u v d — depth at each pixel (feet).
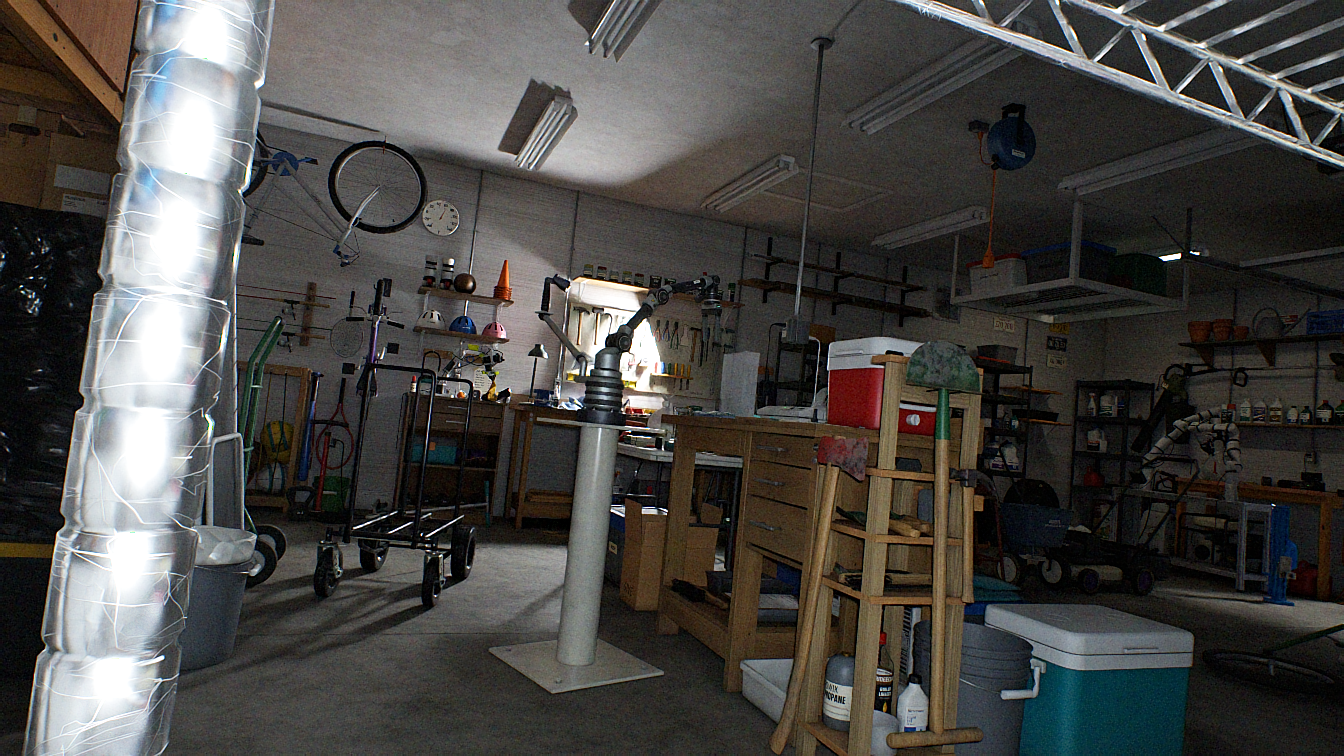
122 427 0.502
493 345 19.779
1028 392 24.676
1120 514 23.042
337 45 13.518
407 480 12.566
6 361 6.631
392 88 15.149
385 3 11.910
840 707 6.285
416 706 6.876
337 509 17.588
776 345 22.973
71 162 8.194
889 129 14.701
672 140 16.396
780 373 22.998
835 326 23.790
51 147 8.119
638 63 13.046
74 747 0.487
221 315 0.549
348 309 18.499
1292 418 21.768
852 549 7.249
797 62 12.453
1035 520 16.213
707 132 15.760
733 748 6.662
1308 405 21.840
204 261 0.531
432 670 7.842
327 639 8.486
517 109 15.567
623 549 12.440
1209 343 23.851
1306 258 16.436
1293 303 22.519
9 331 6.633
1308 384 21.904
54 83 8.330
